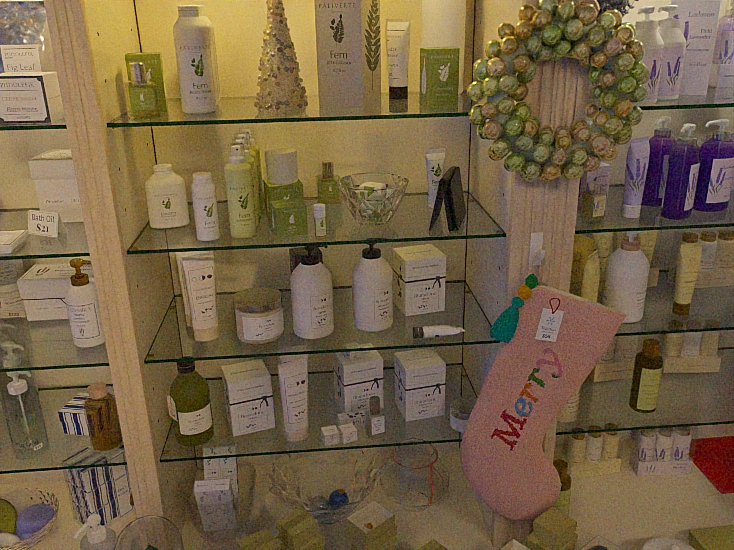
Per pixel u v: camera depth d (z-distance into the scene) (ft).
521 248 4.016
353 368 4.710
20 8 3.899
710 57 4.127
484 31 4.361
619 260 4.393
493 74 3.472
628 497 5.284
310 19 4.497
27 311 4.682
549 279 4.106
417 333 4.306
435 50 3.850
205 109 3.884
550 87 3.708
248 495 5.381
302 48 4.558
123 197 3.905
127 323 3.968
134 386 4.131
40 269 4.779
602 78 3.549
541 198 3.935
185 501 5.182
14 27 3.899
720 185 4.309
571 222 3.985
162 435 4.554
